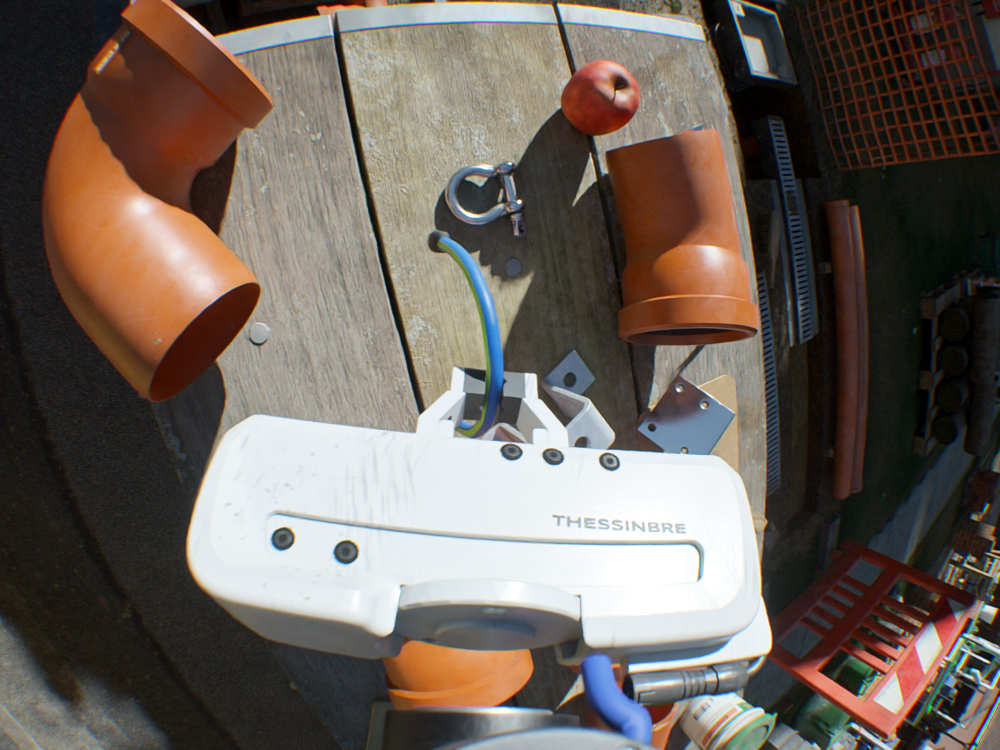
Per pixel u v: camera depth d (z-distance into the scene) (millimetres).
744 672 118
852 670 2853
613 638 116
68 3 632
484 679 305
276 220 327
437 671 301
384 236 361
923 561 3489
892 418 2344
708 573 133
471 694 295
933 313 2243
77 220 186
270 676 1134
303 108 318
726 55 1490
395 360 381
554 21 380
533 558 135
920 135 2214
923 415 2632
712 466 165
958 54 1614
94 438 882
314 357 355
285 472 141
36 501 819
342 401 369
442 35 346
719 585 129
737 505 153
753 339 539
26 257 745
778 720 2599
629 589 127
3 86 609
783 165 1601
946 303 2314
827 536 2080
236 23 850
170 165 224
